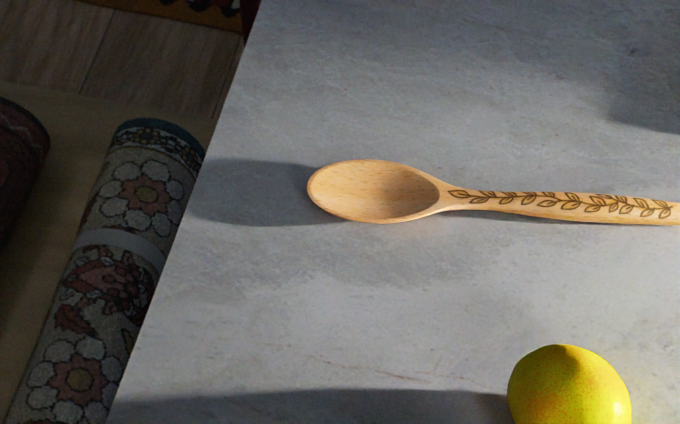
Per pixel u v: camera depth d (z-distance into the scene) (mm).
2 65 2266
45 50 2289
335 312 993
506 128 1096
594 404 885
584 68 1136
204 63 2300
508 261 1027
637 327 1004
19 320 1800
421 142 1083
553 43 1149
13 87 2005
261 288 999
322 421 945
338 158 1068
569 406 883
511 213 1051
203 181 1047
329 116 1090
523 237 1040
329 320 989
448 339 987
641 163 1087
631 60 1145
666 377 983
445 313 999
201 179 1048
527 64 1134
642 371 984
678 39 1161
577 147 1091
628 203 1045
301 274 1008
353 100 1101
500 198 1041
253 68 1111
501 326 996
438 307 1001
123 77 2271
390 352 978
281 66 1114
